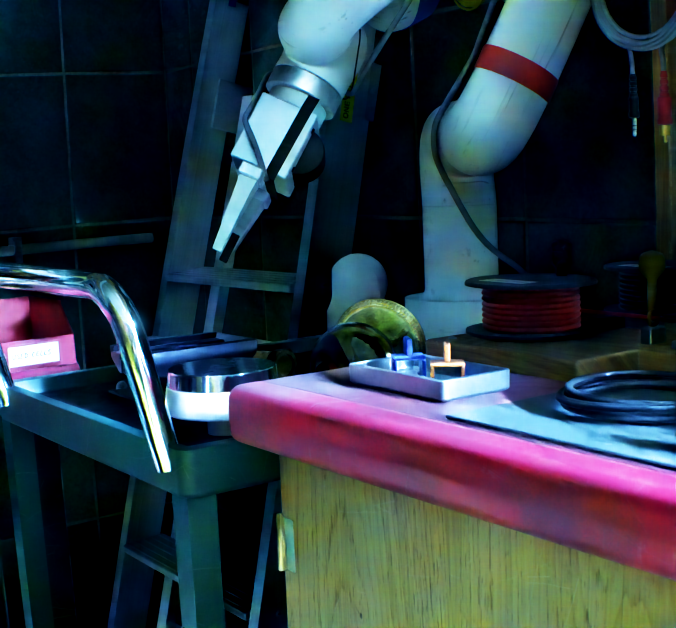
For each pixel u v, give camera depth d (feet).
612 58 3.875
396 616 2.359
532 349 2.581
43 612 4.004
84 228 6.531
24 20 6.129
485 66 3.410
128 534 5.969
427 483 2.038
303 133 3.620
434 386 2.309
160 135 6.702
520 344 2.662
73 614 4.522
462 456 1.949
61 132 6.360
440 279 3.873
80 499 6.776
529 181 4.333
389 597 2.370
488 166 3.507
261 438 2.512
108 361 6.744
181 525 2.827
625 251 3.989
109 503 6.886
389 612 2.378
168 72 6.629
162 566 5.586
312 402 2.374
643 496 1.622
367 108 4.953
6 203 6.249
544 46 3.388
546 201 4.275
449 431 2.043
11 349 4.015
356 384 2.546
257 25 5.744
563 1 3.367
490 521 1.926
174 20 6.461
